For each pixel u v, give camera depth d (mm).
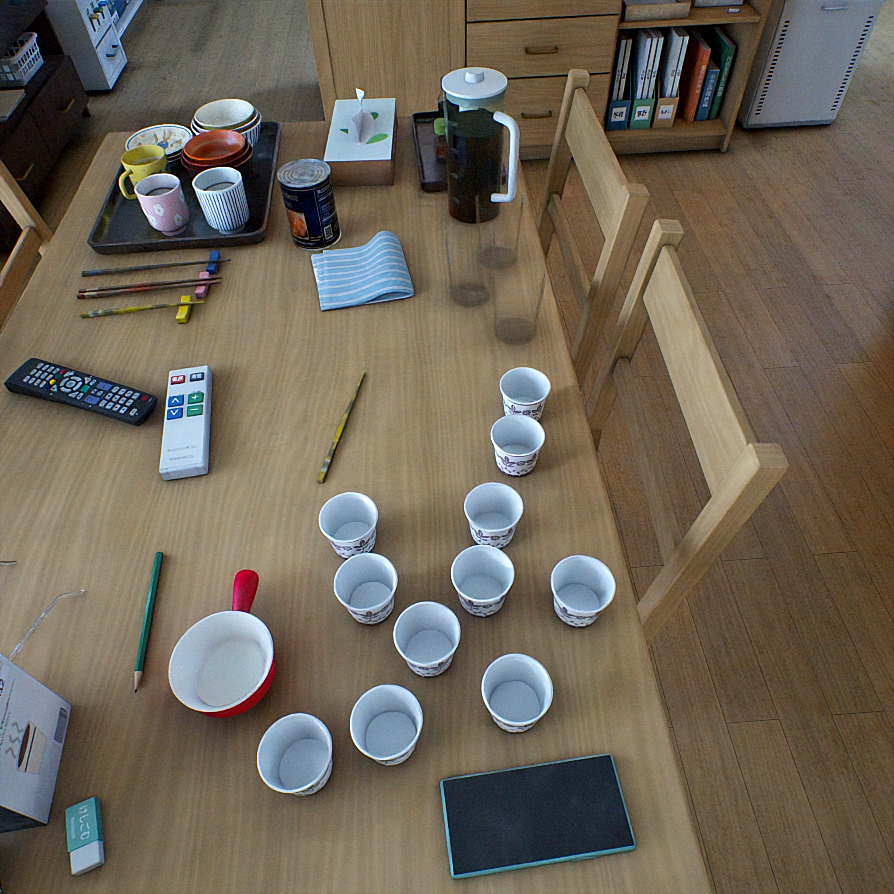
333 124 1322
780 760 1317
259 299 1070
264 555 776
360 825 600
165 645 711
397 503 817
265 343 1005
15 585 760
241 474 851
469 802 601
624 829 585
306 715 608
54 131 2764
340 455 866
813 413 1877
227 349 998
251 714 664
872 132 2858
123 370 976
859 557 1591
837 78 2734
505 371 955
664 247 946
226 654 697
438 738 645
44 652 709
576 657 692
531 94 2531
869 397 1910
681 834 590
